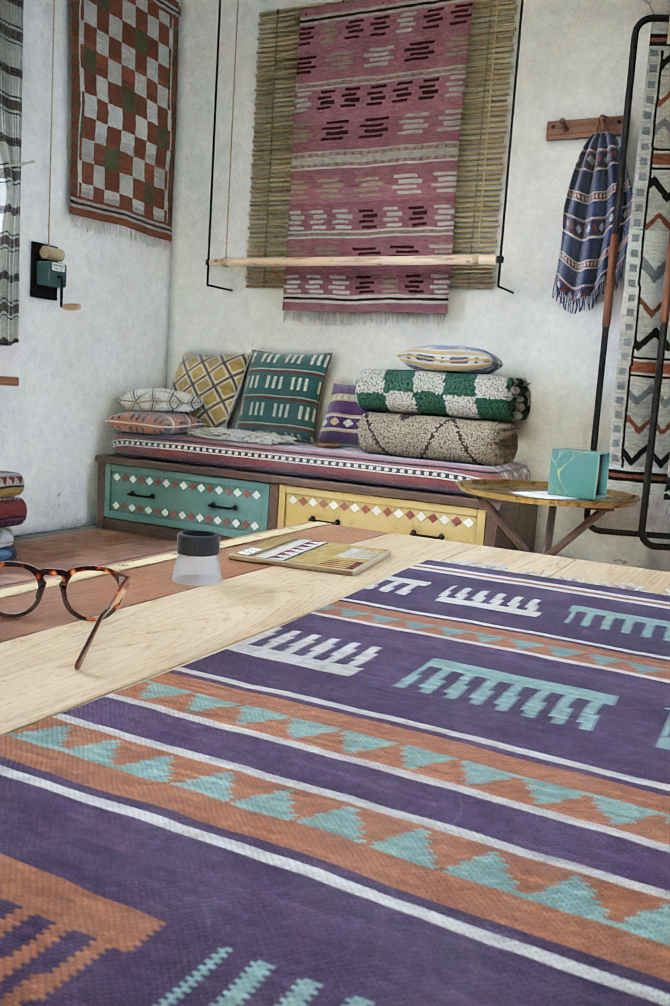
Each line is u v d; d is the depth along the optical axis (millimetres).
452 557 1254
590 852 440
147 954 341
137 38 3939
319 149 3897
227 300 4243
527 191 3547
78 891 379
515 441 3445
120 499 3923
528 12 3490
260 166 4101
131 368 4203
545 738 586
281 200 4053
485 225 3622
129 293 4133
